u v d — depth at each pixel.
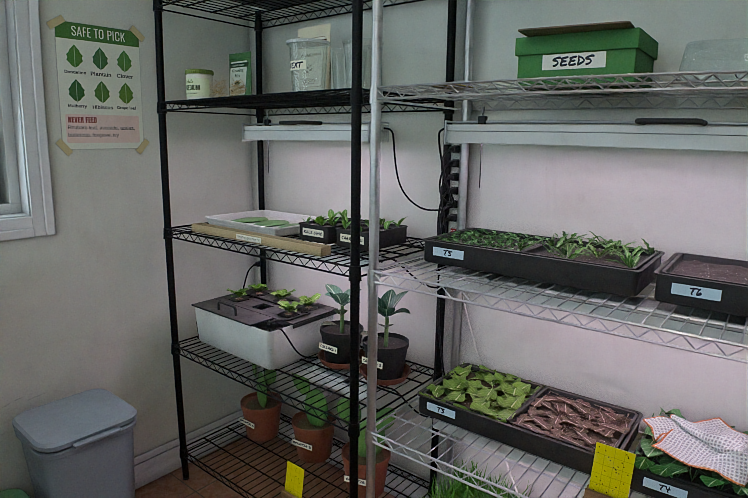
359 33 1.253
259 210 2.171
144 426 2.036
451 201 1.605
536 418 1.365
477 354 1.710
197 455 2.031
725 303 1.001
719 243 1.261
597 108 1.368
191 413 2.203
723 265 1.192
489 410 1.410
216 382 2.287
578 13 1.385
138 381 1.994
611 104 1.347
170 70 1.931
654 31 1.281
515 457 1.433
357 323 1.393
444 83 1.127
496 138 1.338
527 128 1.285
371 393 1.389
